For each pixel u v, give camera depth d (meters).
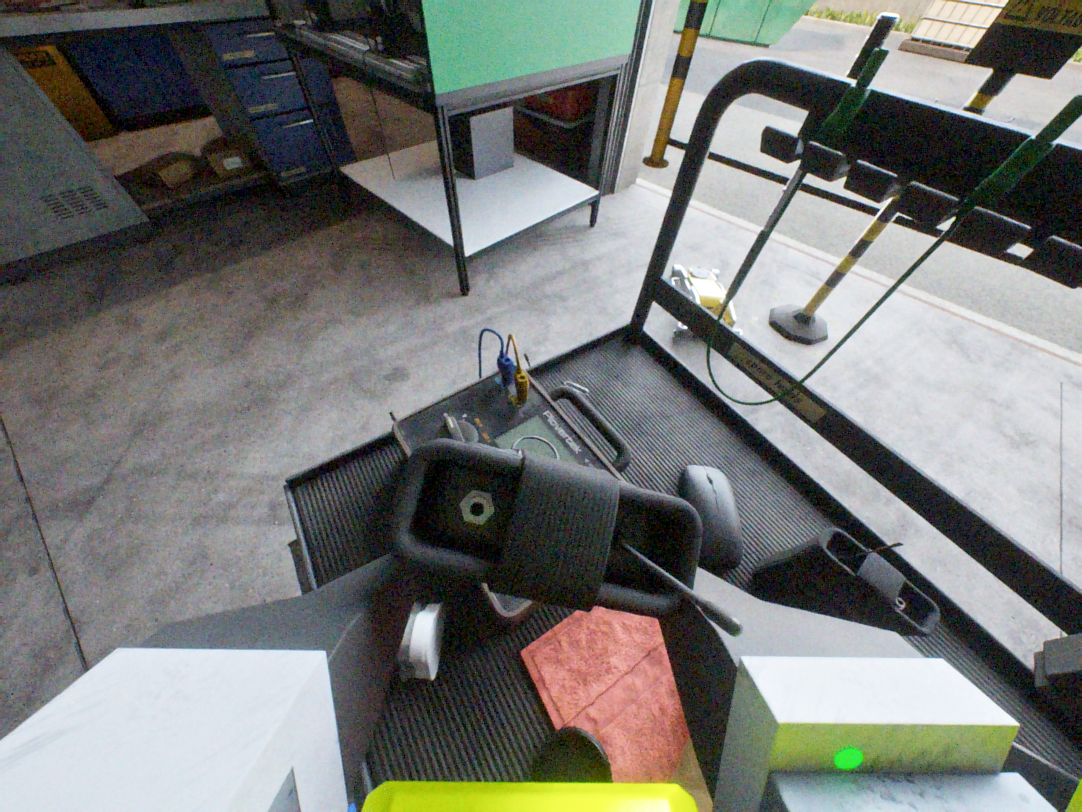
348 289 1.891
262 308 1.775
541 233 2.305
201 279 1.881
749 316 1.919
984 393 1.673
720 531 0.358
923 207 0.189
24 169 1.638
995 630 1.098
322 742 0.065
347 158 2.497
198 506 1.201
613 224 2.415
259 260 2.000
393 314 1.795
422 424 0.364
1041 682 0.203
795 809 0.053
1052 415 1.614
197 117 3.145
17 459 1.266
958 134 0.205
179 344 1.613
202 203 2.321
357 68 1.384
